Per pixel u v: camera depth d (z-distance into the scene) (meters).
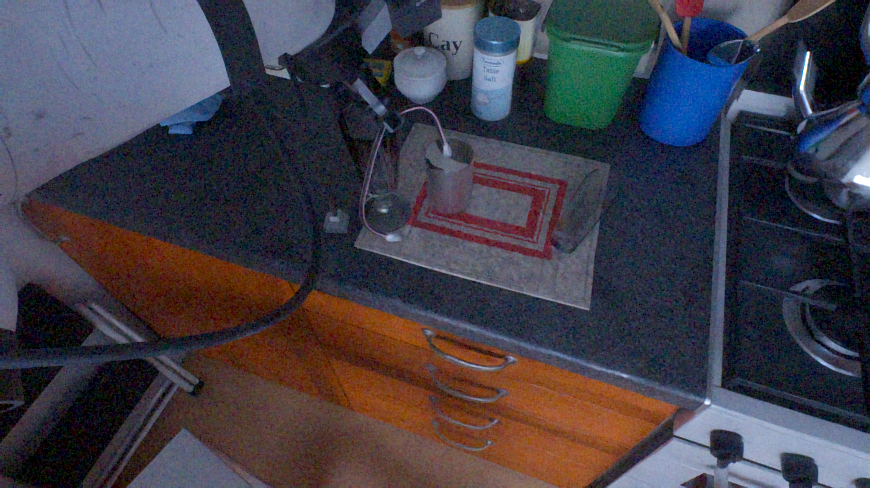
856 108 0.662
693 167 0.803
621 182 0.787
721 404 0.593
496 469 1.393
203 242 0.732
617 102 0.807
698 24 0.776
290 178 0.800
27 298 1.015
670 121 0.795
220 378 1.553
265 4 0.275
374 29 0.475
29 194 0.814
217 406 1.503
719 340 0.640
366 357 0.956
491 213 0.748
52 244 1.067
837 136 0.674
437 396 0.995
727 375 0.620
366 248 0.714
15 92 0.199
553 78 0.801
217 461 0.668
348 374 1.085
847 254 0.680
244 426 1.468
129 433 1.347
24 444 1.132
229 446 1.436
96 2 0.215
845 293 0.658
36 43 0.207
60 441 1.128
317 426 1.466
